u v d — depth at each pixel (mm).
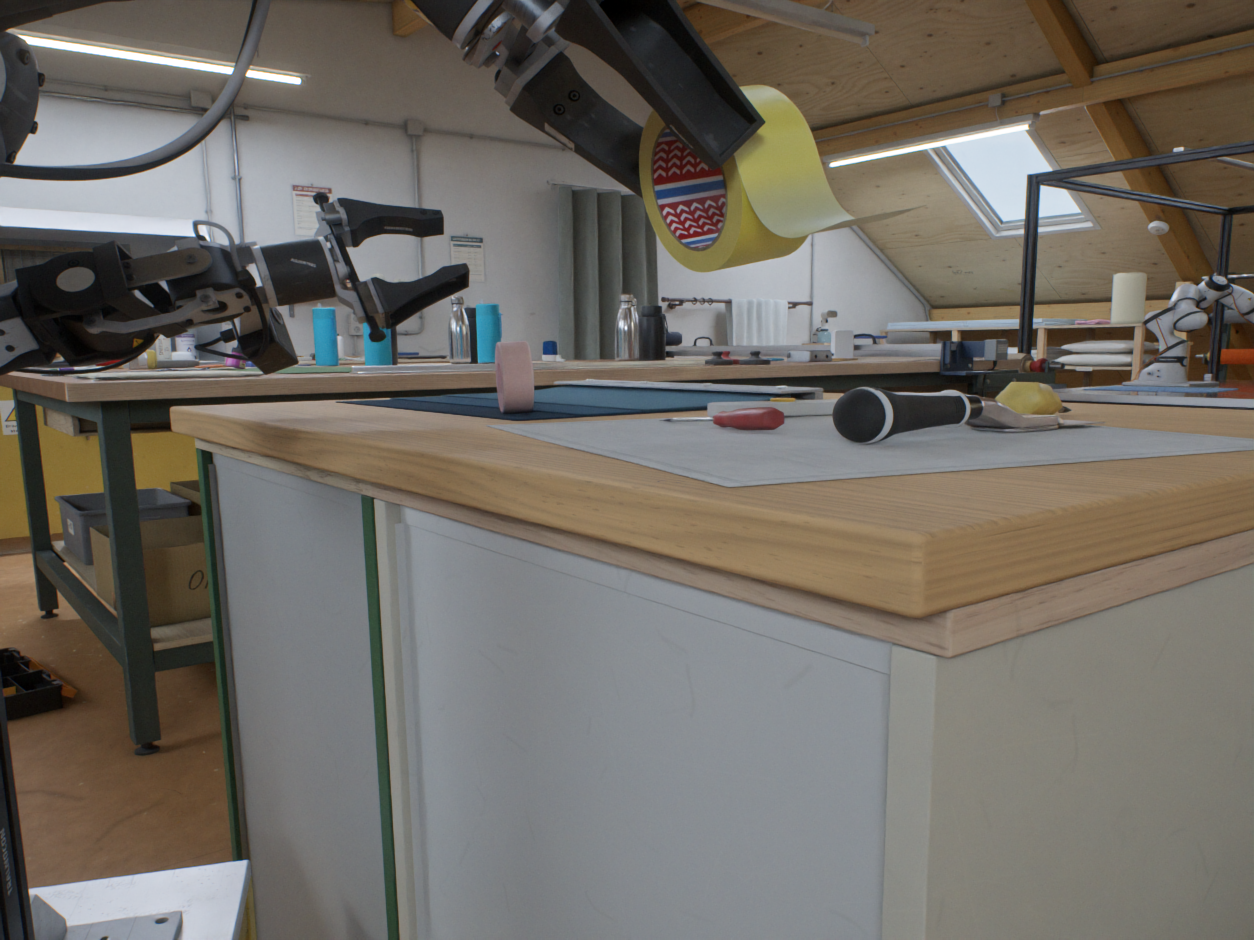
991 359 3275
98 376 1912
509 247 5958
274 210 5124
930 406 567
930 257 7707
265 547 905
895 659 330
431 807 676
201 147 4880
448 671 631
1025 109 5565
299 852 931
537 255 6079
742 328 6961
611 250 6240
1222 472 428
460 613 608
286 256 775
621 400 974
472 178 5757
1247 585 455
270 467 829
